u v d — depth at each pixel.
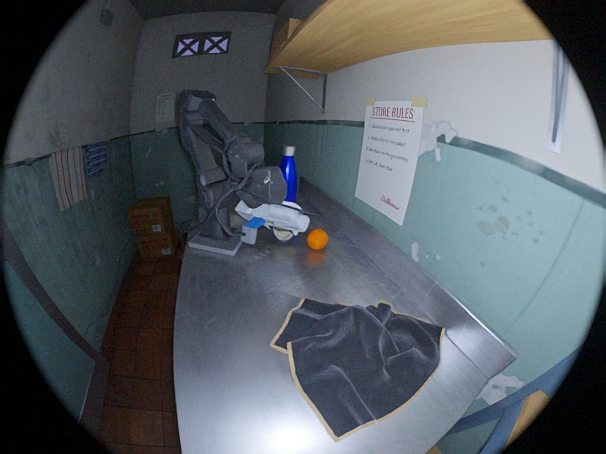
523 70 0.109
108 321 0.764
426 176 0.373
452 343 0.261
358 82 0.525
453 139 0.292
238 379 0.215
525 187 0.167
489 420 0.117
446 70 0.253
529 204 0.162
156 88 1.284
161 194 1.758
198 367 0.216
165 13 0.853
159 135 1.513
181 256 1.759
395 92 0.403
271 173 0.376
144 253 1.575
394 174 0.462
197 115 0.464
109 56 0.616
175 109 1.474
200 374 0.206
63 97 0.358
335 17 0.242
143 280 1.343
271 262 0.491
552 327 0.095
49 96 0.266
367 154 0.549
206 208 0.485
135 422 0.345
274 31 1.399
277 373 0.236
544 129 0.113
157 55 1.110
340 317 0.300
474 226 0.273
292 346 0.262
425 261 0.390
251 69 1.579
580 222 0.078
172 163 1.688
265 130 1.835
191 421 0.129
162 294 1.273
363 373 0.229
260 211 0.479
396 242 0.478
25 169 0.228
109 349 0.646
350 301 0.389
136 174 1.551
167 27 0.986
